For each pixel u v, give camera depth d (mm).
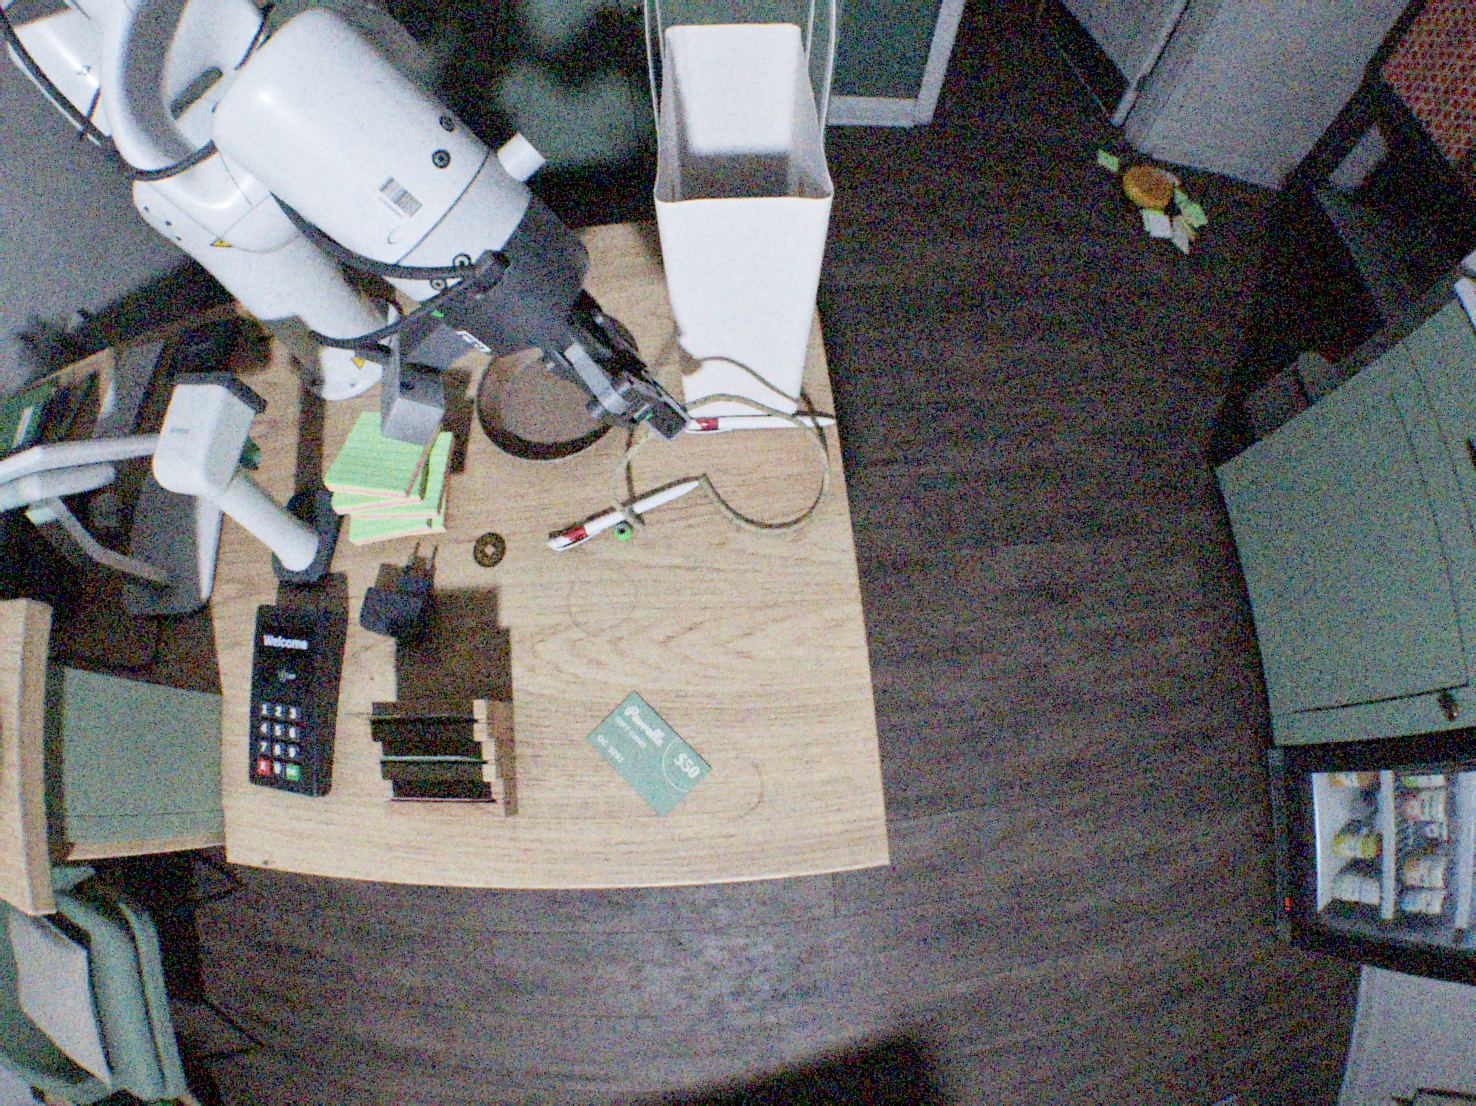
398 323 230
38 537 422
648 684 480
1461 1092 430
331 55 151
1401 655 764
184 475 335
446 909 1080
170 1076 598
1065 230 1601
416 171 195
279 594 493
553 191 1604
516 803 448
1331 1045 923
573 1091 976
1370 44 976
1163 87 1495
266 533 436
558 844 443
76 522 352
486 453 534
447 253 223
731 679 482
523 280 248
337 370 527
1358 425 843
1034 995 1042
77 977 528
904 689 1227
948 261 1542
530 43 1097
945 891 1112
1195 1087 941
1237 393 1460
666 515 519
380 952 1043
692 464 533
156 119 172
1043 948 1072
